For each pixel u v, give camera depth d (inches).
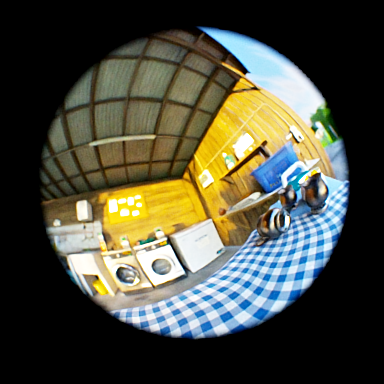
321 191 2.32
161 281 34.73
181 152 92.82
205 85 40.05
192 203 104.41
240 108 42.19
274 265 2.96
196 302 2.57
